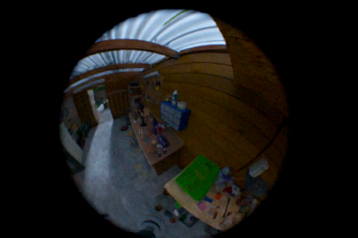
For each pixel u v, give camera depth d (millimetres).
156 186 1049
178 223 352
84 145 977
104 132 1910
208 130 660
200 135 763
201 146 796
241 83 247
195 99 663
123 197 594
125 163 1300
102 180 636
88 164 659
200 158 742
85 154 791
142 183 1030
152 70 1109
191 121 809
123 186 808
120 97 2541
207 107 591
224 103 451
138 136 1080
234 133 444
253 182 189
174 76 755
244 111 333
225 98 429
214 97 502
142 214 421
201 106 638
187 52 442
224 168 523
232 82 328
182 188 470
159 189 1003
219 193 385
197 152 882
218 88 441
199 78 532
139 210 482
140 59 761
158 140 1036
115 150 1496
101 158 1078
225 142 533
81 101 884
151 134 1178
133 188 864
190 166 672
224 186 414
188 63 540
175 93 716
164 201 743
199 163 691
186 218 442
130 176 1074
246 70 100
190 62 510
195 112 721
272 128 140
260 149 244
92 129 1768
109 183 690
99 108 3920
